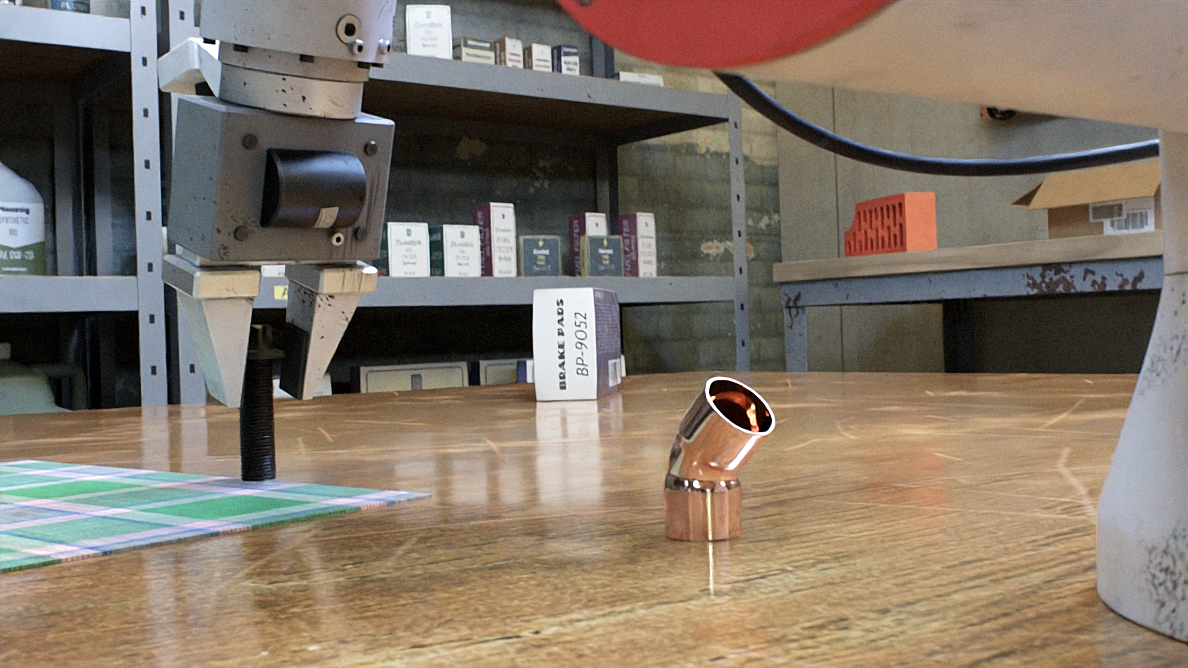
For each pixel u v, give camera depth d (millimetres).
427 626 266
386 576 324
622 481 511
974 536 352
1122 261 1850
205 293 495
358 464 615
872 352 3028
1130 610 248
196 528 409
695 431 357
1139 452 254
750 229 3195
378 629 265
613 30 159
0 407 1786
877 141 2998
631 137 2807
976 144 2773
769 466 547
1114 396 922
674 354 3017
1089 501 410
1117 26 142
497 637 255
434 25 2124
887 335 2990
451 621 270
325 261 541
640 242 2609
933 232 2306
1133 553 246
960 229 2814
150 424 979
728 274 3139
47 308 1680
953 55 142
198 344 523
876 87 159
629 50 156
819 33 129
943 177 2847
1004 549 331
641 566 326
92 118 2118
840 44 133
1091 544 333
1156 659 220
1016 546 335
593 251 2454
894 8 126
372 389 2292
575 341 1122
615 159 2861
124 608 293
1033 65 149
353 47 481
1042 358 2655
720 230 3129
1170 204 261
